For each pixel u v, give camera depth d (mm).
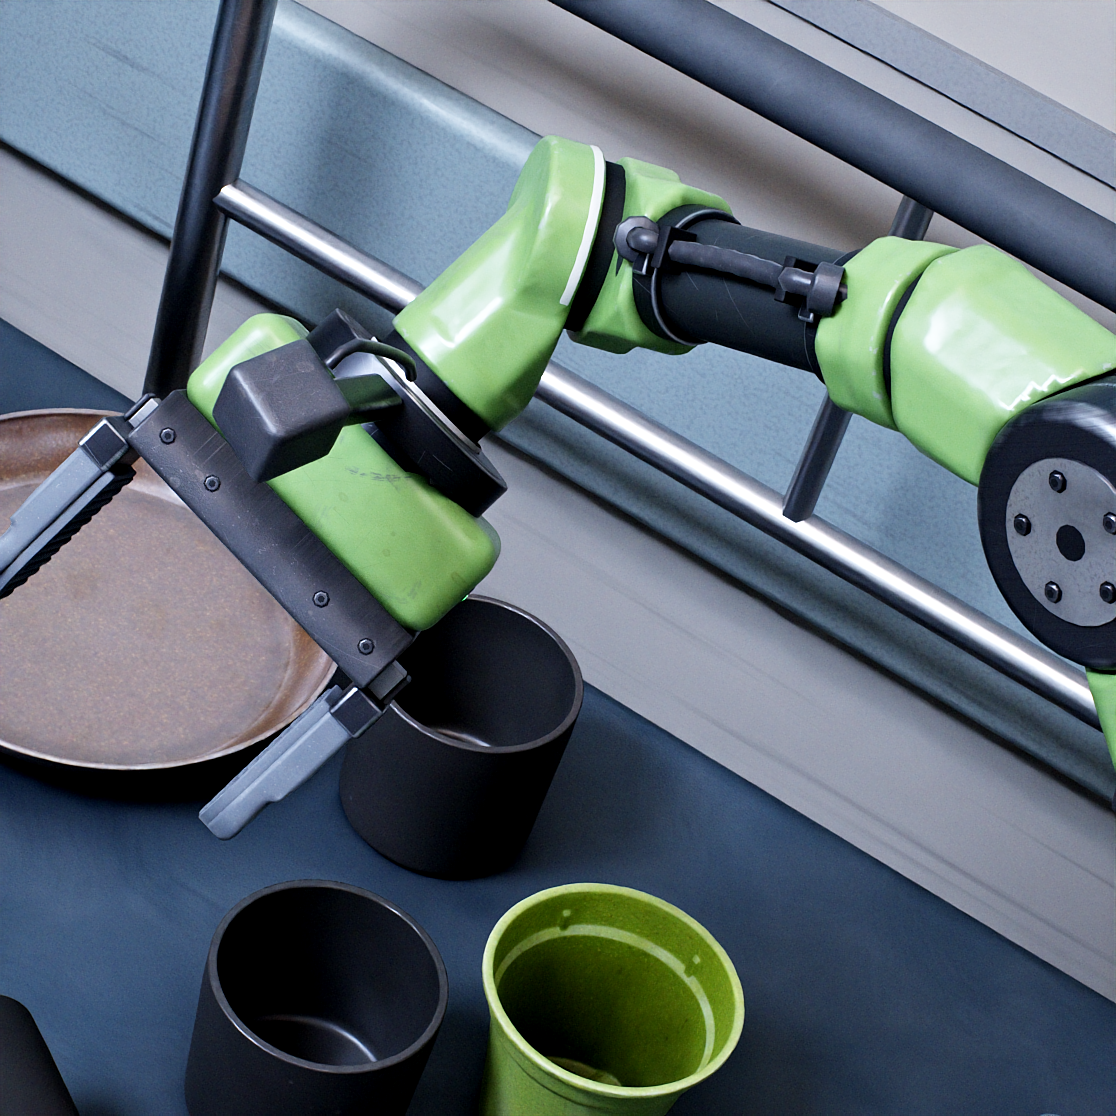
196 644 1164
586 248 764
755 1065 1081
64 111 1410
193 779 1117
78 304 1511
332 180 1342
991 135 1175
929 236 1216
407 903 1098
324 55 1307
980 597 1268
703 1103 1061
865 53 1186
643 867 1143
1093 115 1147
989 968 1147
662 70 1244
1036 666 1171
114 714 1124
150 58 1362
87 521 807
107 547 1191
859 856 1179
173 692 1141
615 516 1389
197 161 1264
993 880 1381
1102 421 623
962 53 1162
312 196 1353
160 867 1080
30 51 1402
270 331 767
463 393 773
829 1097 1078
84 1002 1024
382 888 1101
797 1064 1086
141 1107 996
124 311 1495
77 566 1179
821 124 1083
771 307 716
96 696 1128
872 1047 1102
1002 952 1156
